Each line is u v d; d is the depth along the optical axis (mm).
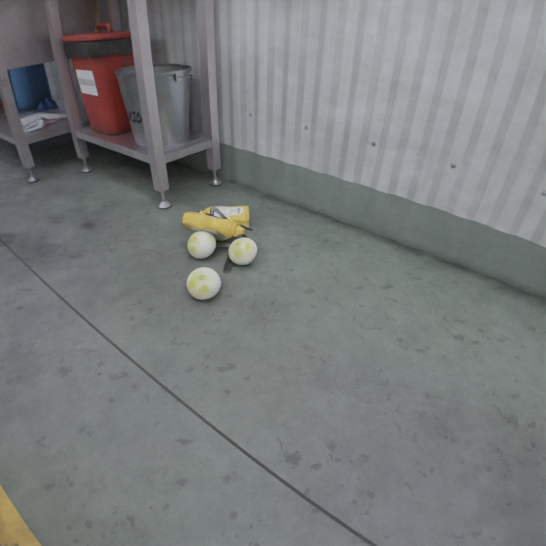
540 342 827
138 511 509
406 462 592
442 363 771
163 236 1143
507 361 778
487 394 706
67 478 537
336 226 1242
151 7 1294
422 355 788
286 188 1346
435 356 787
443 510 525
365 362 768
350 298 936
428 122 935
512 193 885
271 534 496
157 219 1230
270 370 741
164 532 488
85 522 486
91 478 542
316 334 828
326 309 898
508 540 478
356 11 895
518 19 685
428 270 1053
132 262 1023
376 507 531
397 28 859
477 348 809
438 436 631
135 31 931
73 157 1711
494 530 494
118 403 660
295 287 963
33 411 628
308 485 558
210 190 1436
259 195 1418
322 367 752
